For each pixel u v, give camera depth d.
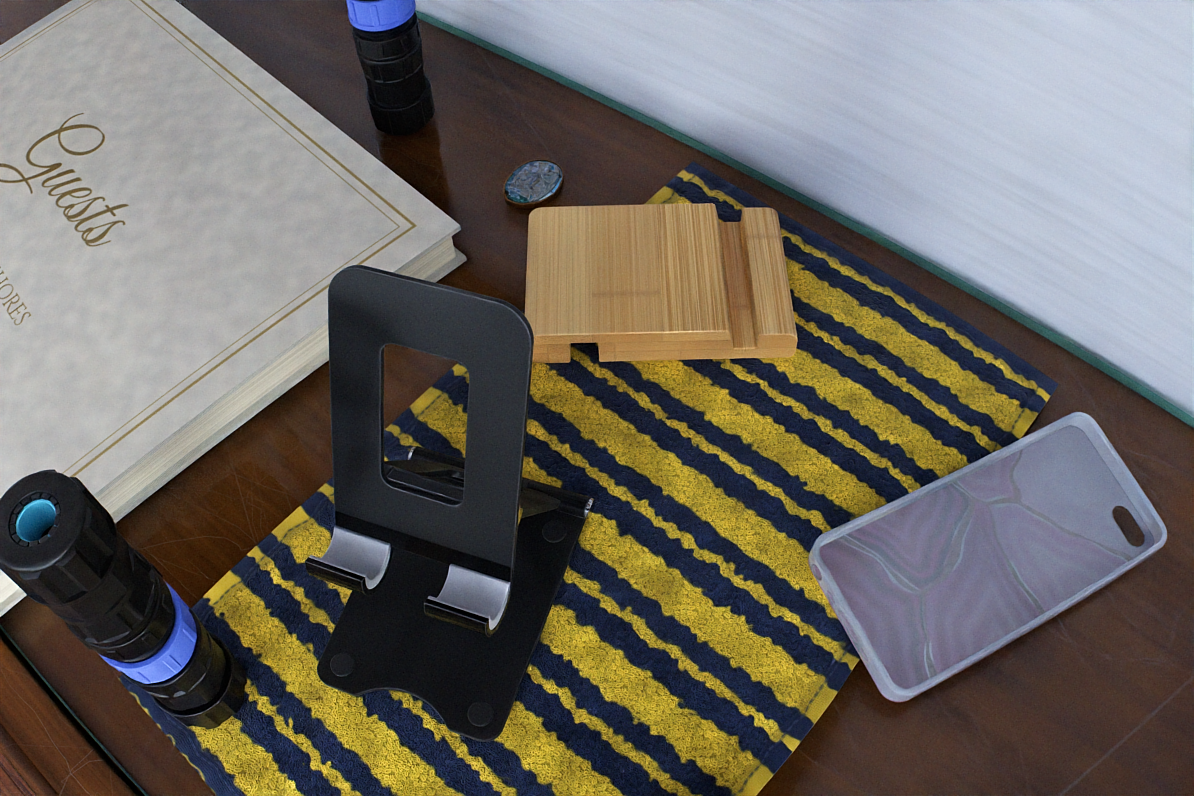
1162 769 0.310
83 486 0.229
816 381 0.388
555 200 0.455
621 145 0.473
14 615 0.349
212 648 0.299
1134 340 0.381
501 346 0.256
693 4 0.412
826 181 0.437
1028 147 0.355
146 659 0.268
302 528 0.358
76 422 0.363
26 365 0.379
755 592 0.342
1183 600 0.344
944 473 0.365
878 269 0.417
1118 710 0.323
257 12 0.545
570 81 0.498
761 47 0.406
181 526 0.370
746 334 0.392
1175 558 0.353
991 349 0.395
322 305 0.391
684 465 0.369
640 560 0.349
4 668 0.331
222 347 0.381
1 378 0.376
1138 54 0.297
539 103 0.491
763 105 0.429
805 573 0.345
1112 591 0.348
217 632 0.336
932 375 0.388
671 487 0.364
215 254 0.407
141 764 0.319
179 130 0.451
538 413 0.382
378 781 0.309
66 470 0.352
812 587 0.343
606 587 0.344
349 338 0.269
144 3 0.514
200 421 0.372
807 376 0.389
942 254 0.422
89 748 0.317
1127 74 0.305
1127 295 0.369
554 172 0.450
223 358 0.378
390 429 0.379
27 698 0.325
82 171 0.439
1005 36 0.328
